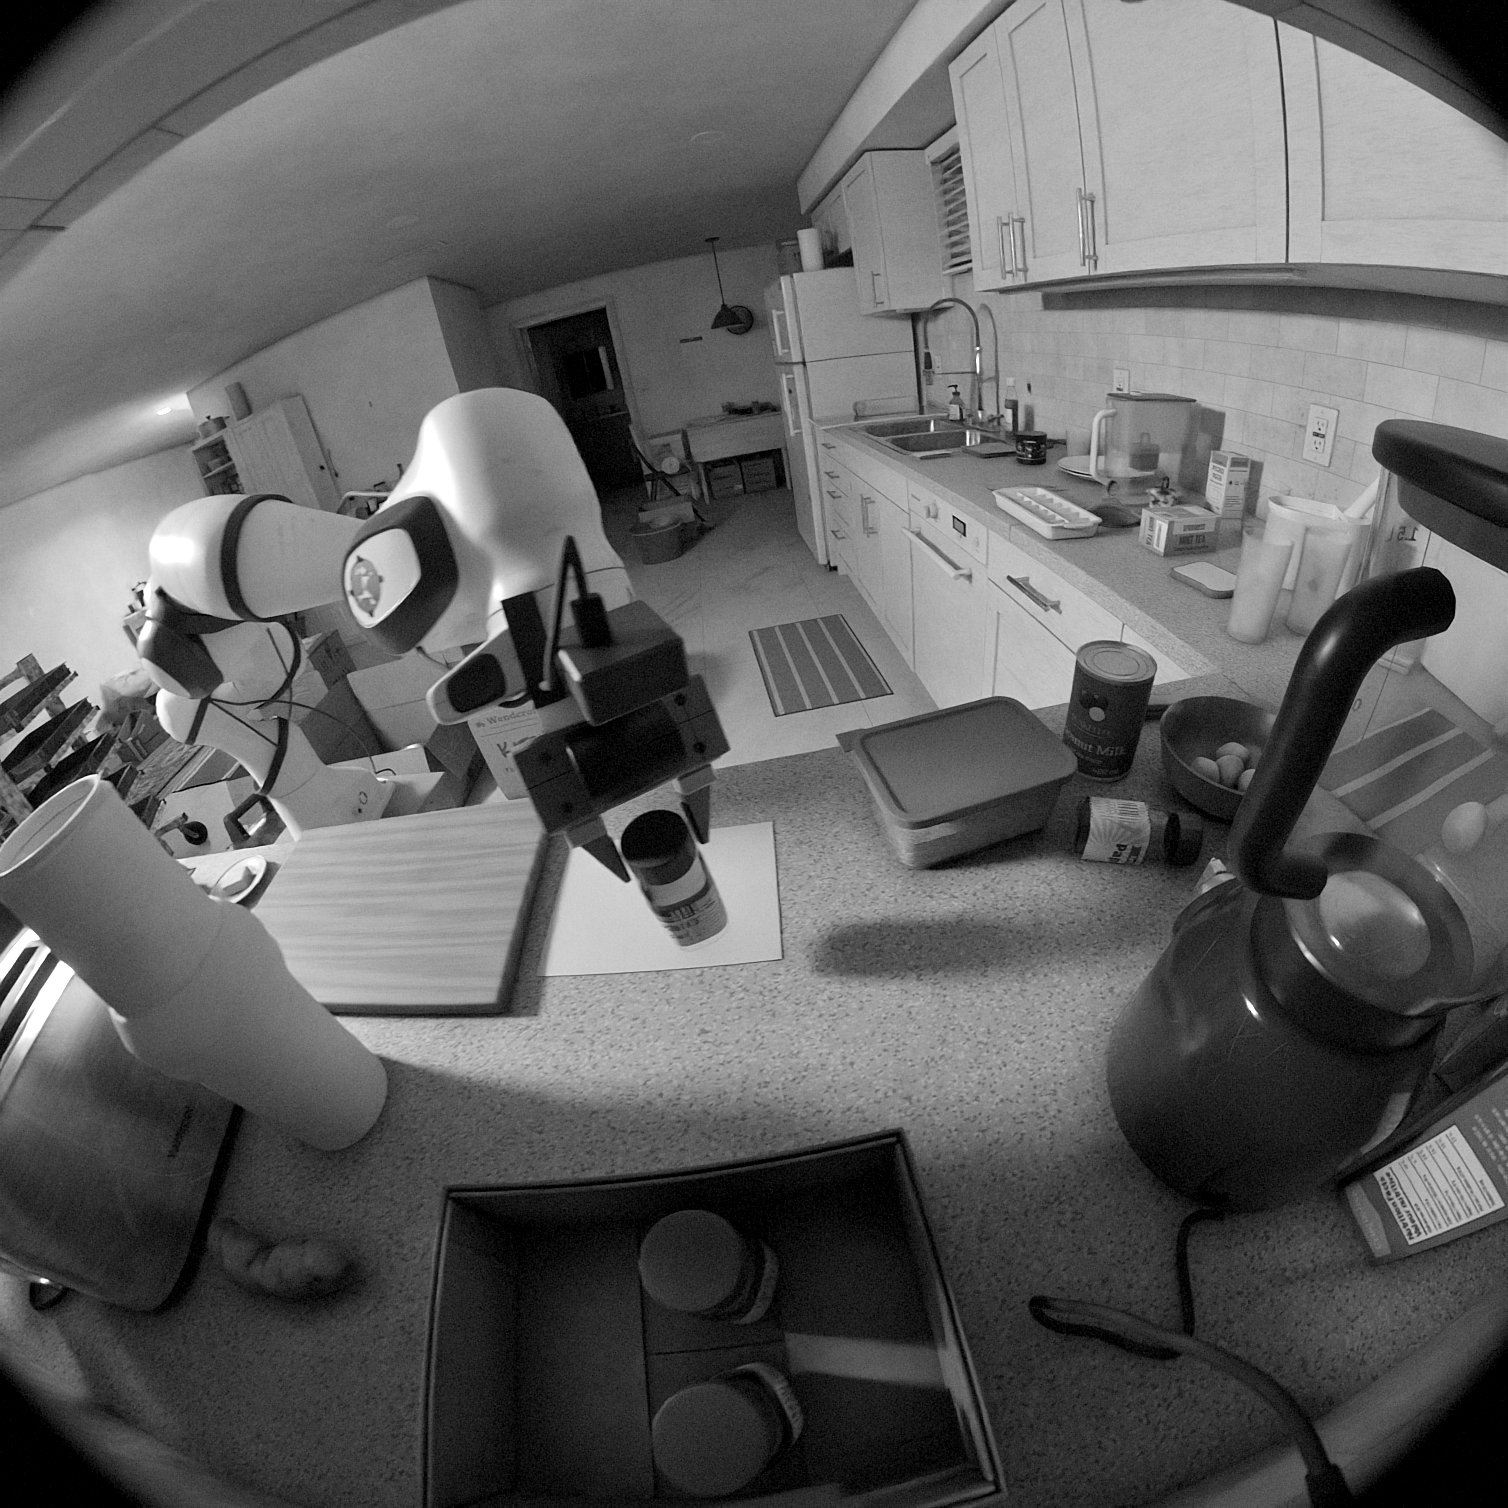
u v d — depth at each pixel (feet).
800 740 7.083
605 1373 0.679
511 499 0.907
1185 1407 0.468
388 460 11.794
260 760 2.474
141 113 0.214
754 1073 1.167
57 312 3.490
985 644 4.796
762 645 9.212
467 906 1.615
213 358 8.555
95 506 11.807
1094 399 4.909
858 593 10.290
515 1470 0.519
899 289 7.021
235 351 8.888
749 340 16.452
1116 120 2.212
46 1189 0.532
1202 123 1.698
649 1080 1.185
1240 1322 0.542
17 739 9.185
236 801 6.452
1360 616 0.313
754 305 15.819
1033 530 3.515
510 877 1.690
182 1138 0.904
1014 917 1.362
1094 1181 0.834
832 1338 0.701
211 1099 1.038
